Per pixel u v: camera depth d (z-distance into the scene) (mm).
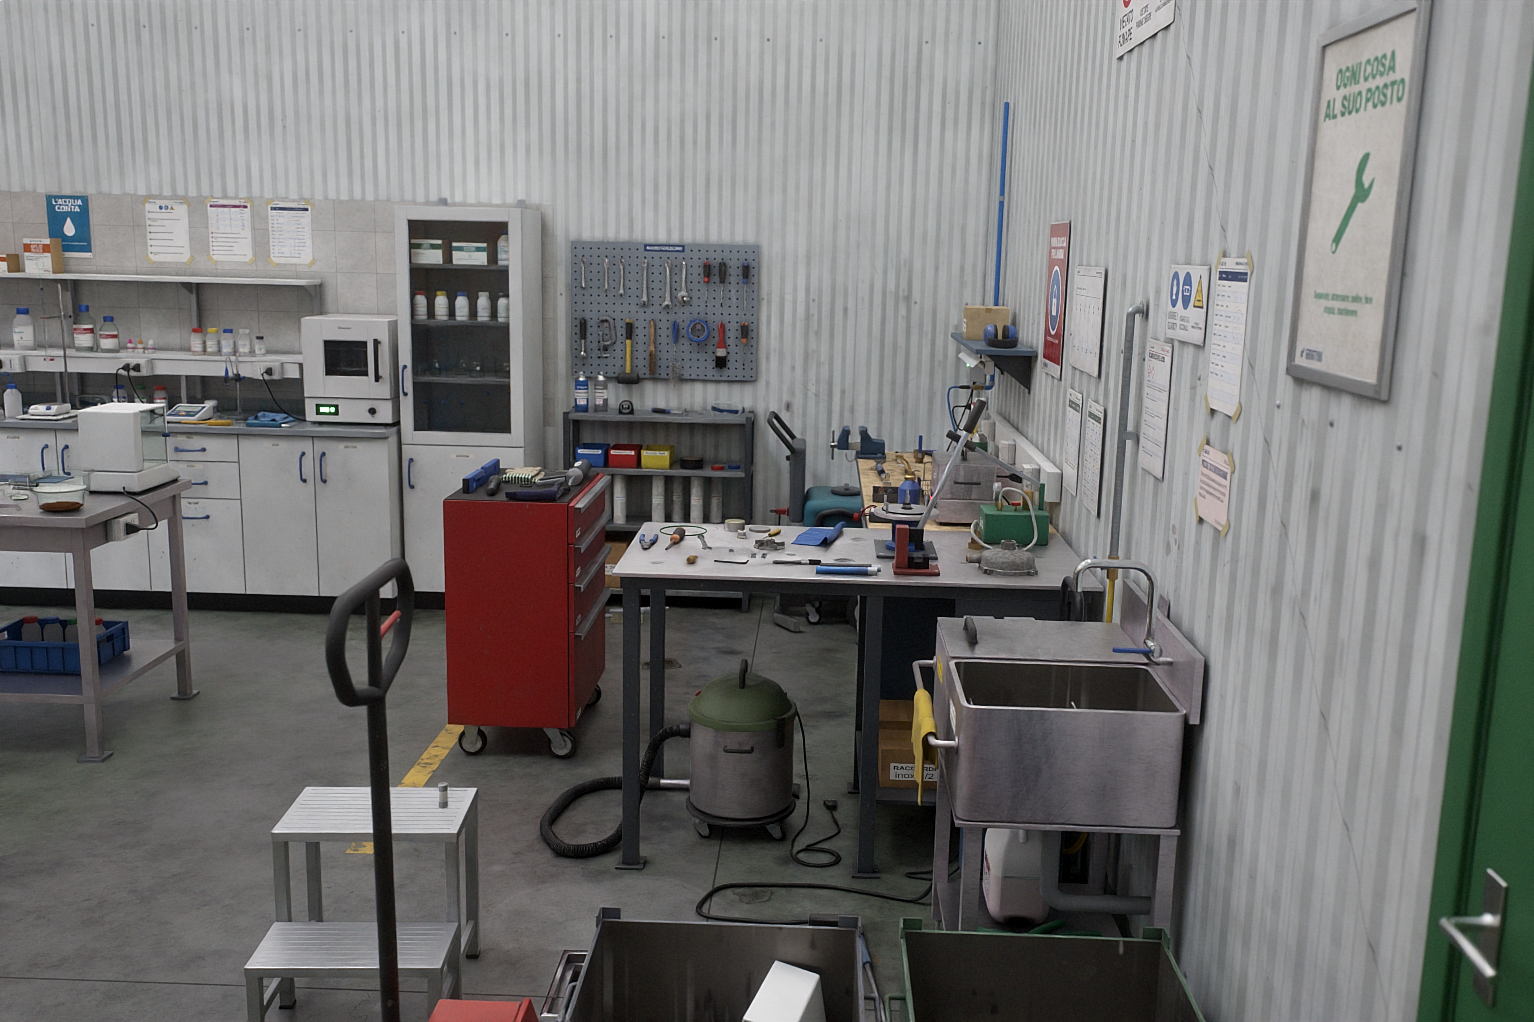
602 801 4355
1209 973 2632
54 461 6299
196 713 5077
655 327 6659
